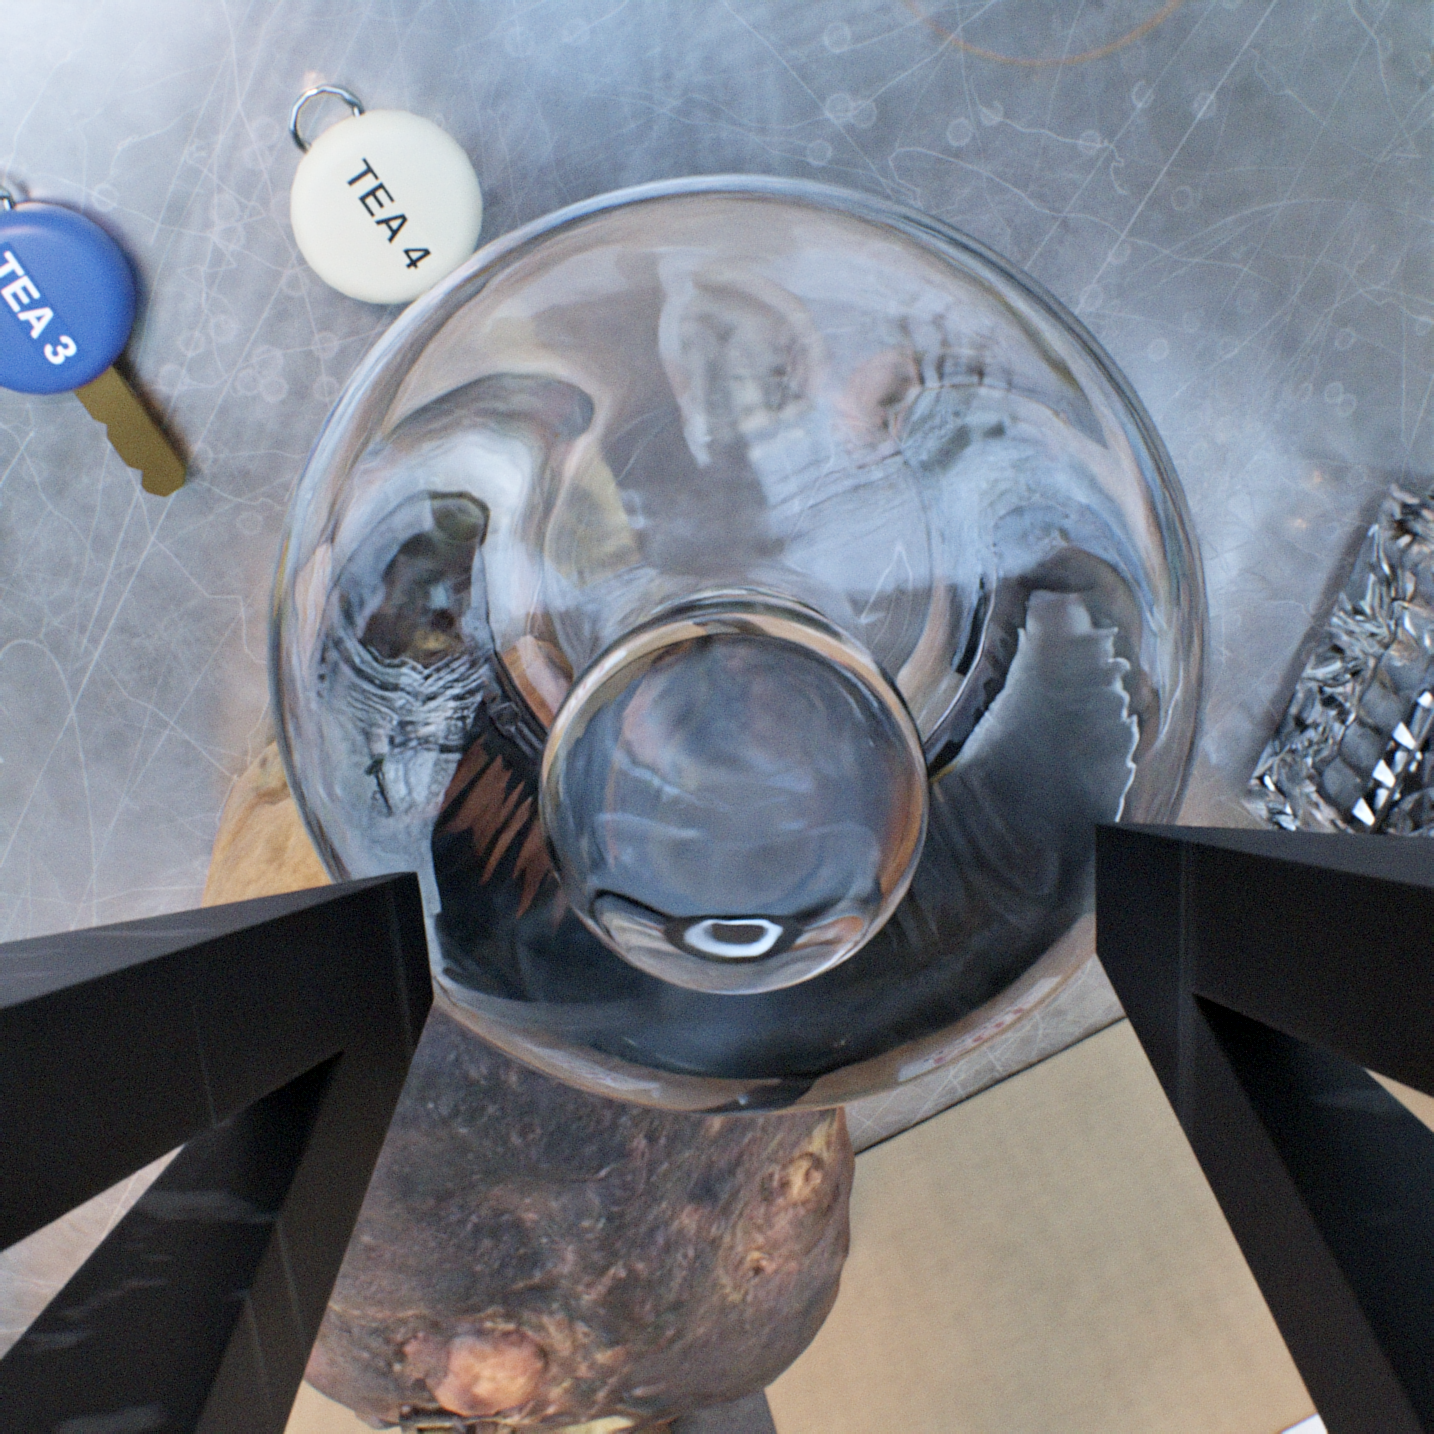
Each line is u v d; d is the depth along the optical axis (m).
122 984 0.064
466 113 0.236
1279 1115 0.079
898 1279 0.363
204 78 0.223
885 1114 0.394
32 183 0.225
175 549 0.264
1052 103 0.257
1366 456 0.315
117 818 0.291
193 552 0.265
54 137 0.222
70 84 0.218
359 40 0.225
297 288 0.245
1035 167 0.263
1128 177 0.268
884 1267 0.368
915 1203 0.378
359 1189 0.091
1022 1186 0.368
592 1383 0.274
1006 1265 0.353
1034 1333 0.337
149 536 0.262
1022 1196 0.366
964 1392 0.333
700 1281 0.262
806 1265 0.277
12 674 0.269
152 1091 0.066
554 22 0.231
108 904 0.302
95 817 0.290
